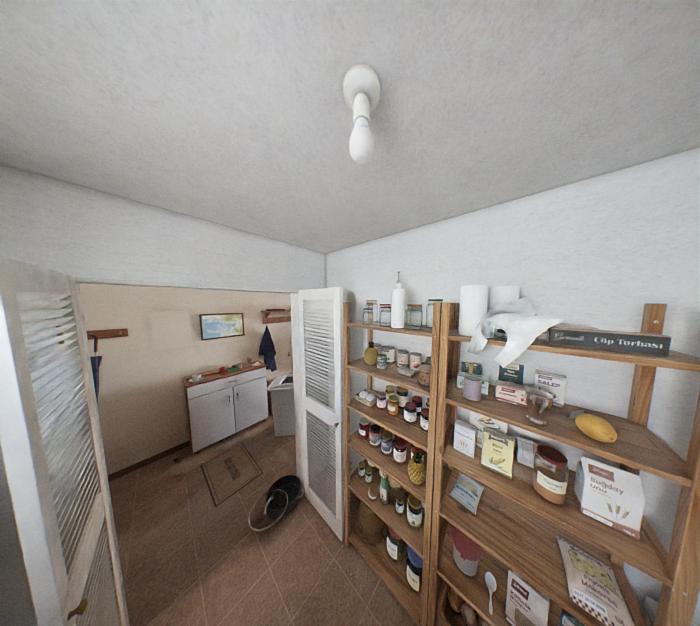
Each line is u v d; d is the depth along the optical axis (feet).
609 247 2.202
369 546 4.261
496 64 1.187
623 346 1.688
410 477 3.237
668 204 1.933
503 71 1.223
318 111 1.485
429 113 1.496
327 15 0.989
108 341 5.890
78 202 2.462
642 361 1.531
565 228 2.424
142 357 6.470
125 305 6.110
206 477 6.214
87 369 2.506
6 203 2.113
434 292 3.629
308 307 4.807
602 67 1.199
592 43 1.089
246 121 1.571
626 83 1.285
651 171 1.984
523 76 1.249
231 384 7.788
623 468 2.184
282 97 1.385
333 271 5.636
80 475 2.096
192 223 3.354
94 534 2.252
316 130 1.649
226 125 1.607
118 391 6.107
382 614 3.512
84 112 1.504
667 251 1.956
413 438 3.097
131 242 2.827
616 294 2.192
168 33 1.058
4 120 1.574
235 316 8.592
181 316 7.186
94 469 2.505
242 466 6.635
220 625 3.382
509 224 2.799
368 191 2.547
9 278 1.385
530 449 2.578
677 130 1.630
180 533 4.723
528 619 2.286
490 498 3.016
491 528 2.614
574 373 2.463
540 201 2.561
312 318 4.713
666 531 2.080
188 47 1.116
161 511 5.216
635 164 2.028
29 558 1.441
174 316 7.034
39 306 1.790
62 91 1.354
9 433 1.352
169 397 7.064
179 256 3.248
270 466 6.666
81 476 2.229
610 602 1.892
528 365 2.769
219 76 1.259
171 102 1.424
